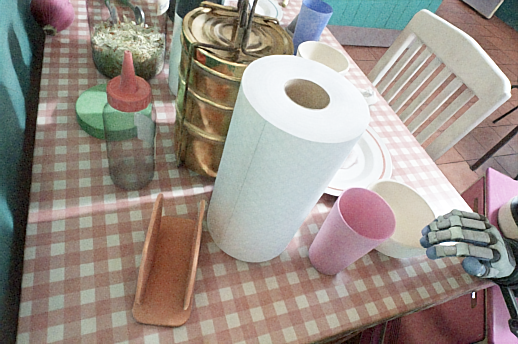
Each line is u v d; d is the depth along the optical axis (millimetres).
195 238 356
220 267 427
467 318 681
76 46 646
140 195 468
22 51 552
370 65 2474
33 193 433
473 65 904
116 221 435
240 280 422
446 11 3728
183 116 430
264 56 370
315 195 345
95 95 543
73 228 416
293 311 412
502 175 913
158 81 634
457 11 3823
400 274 481
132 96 366
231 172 349
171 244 425
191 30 385
